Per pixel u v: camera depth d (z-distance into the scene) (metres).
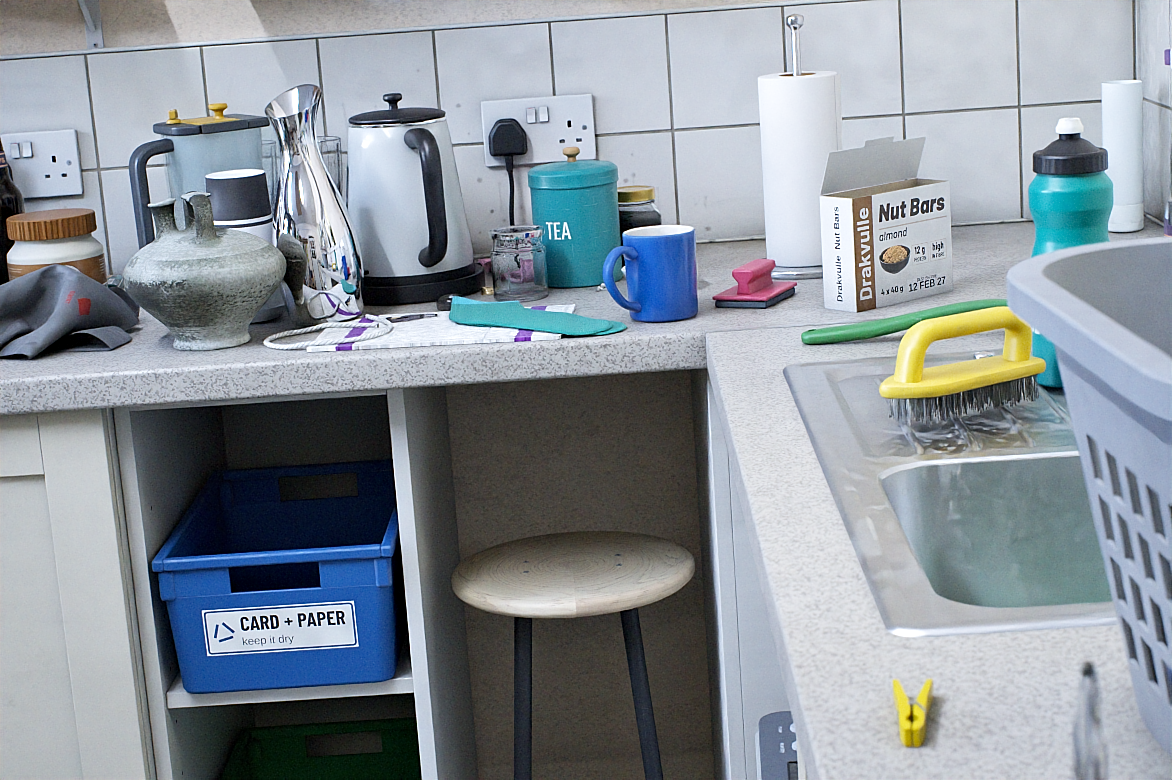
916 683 1.235
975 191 2.864
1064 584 1.714
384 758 2.856
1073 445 1.717
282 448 2.916
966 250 2.678
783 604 1.389
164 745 2.453
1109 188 1.896
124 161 2.858
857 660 1.279
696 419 2.785
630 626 2.508
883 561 1.453
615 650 3.012
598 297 2.532
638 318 2.360
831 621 1.350
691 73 2.831
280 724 3.001
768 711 2.398
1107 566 1.140
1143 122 2.834
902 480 1.694
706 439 2.463
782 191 2.562
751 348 2.185
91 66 2.831
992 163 2.856
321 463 2.773
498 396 2.934
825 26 2.817
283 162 2.442
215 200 2.488
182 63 2.830
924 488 1.702
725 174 2.860
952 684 1.230
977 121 2.844
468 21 2.826
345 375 2.294
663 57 2.827
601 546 2.626
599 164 2.603
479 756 3.047
